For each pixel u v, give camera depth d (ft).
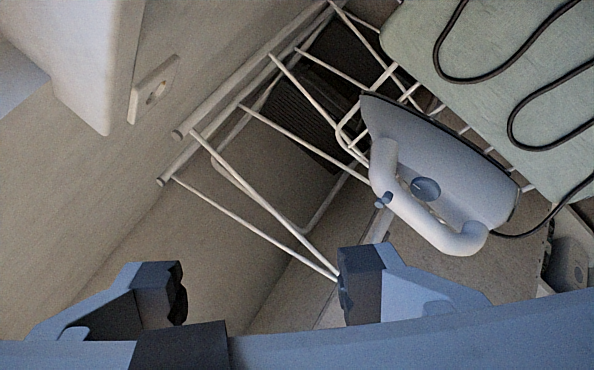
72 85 0.915
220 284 4.149
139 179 2.741
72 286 3.080
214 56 2.220
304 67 5.388
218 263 4.225
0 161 0.975
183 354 0.179
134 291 0.307
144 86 1.524
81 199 1.864
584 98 1.286
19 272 1.679
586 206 4.857
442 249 1.660
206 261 4.180
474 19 1.314
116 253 3.831
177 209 4.258
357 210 3.709
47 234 1.725
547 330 0.180
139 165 2.469
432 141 1.733
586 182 1.492
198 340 0.192
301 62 5.666
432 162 1.707
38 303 2.378
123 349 0.193
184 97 2.293
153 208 4.154
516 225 3.905
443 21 1.380
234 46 2.449
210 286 4.099
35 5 0.745
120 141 1.820
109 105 0.914
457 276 3.321
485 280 3.442
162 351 0.183
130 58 0.830
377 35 4.771
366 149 4.100
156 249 4.012
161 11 1.244
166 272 0.330
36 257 1.780
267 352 0.187
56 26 0.763
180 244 4.134
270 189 4.806
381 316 0.325
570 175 1.536
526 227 3.967
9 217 1.242
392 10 4.430
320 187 5.104
